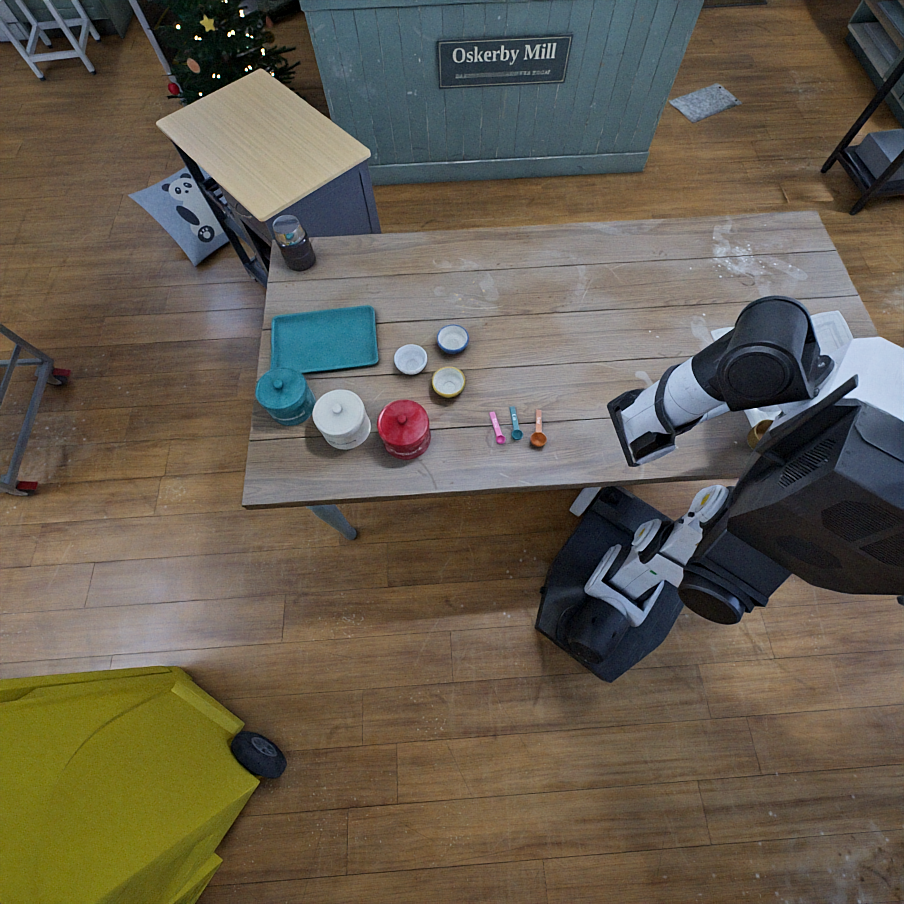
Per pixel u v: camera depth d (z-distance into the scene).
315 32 2.062
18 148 2.889
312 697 1.719
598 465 1.210
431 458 1.219
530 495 2.012
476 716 1.692
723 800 1.592
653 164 2.804
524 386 1.301
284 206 1.541
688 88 3.084
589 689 1.724
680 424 0.796
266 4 3.317
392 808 1.588
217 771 1.351
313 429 1.253
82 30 3.141
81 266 2.520
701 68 3.165
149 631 1.809
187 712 1.556
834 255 1.479
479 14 2.042
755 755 1.642
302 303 1.416
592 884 1.508
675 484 2.028
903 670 1.743
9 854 0.745
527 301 1.415
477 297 1.422
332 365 1.329
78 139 2.918
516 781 1.616
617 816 1.576
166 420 2.160
